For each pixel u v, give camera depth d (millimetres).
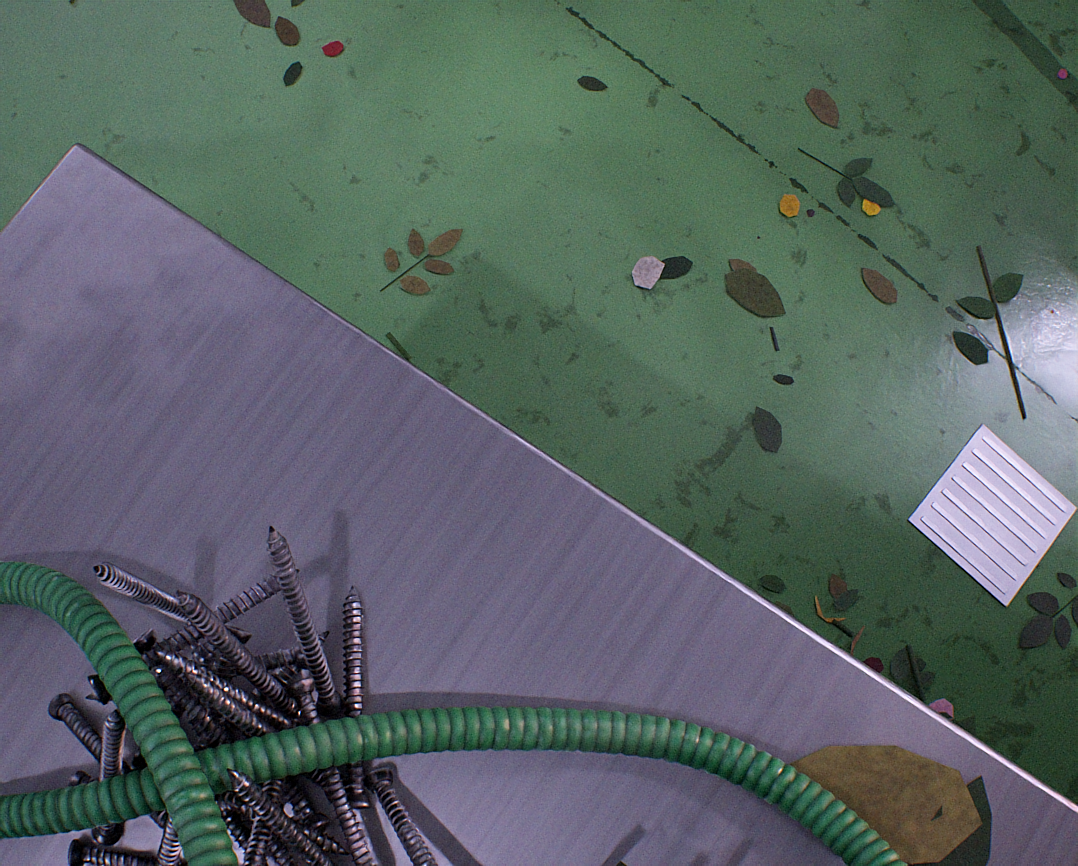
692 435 1301
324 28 1437
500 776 451
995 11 1460
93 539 473
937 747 454
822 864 442
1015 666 1235
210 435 485
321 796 448
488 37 1434
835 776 449
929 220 1375
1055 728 1217
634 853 443
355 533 475
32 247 508
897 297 1348
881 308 1344
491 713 436
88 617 403
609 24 1441
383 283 1345
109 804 396
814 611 1251
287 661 445
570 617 467
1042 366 1328
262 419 487
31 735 451
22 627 463
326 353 495
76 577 469
